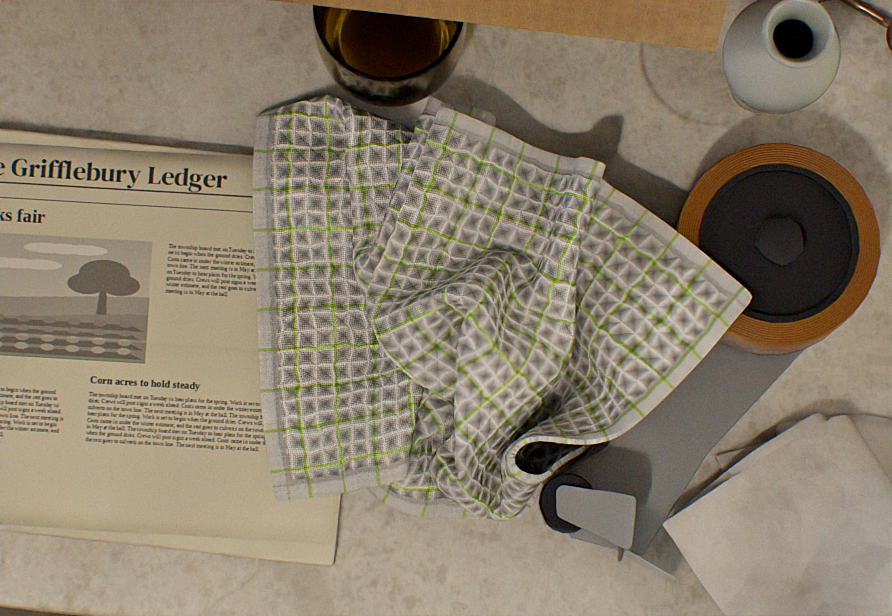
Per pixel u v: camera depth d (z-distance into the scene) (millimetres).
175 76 1125
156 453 1090
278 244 1098
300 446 1087
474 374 1044
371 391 1081
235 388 1093
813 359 1111
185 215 1102
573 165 1077
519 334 1059
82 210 1102
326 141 1104
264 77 1125
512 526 1101
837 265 1061
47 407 1092
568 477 1049
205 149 1121
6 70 1125
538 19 966
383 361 1088
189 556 1099
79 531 1086
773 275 1062
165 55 1126
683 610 1097
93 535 1086
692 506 1076
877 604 1040
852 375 1110
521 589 1098
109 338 1096
